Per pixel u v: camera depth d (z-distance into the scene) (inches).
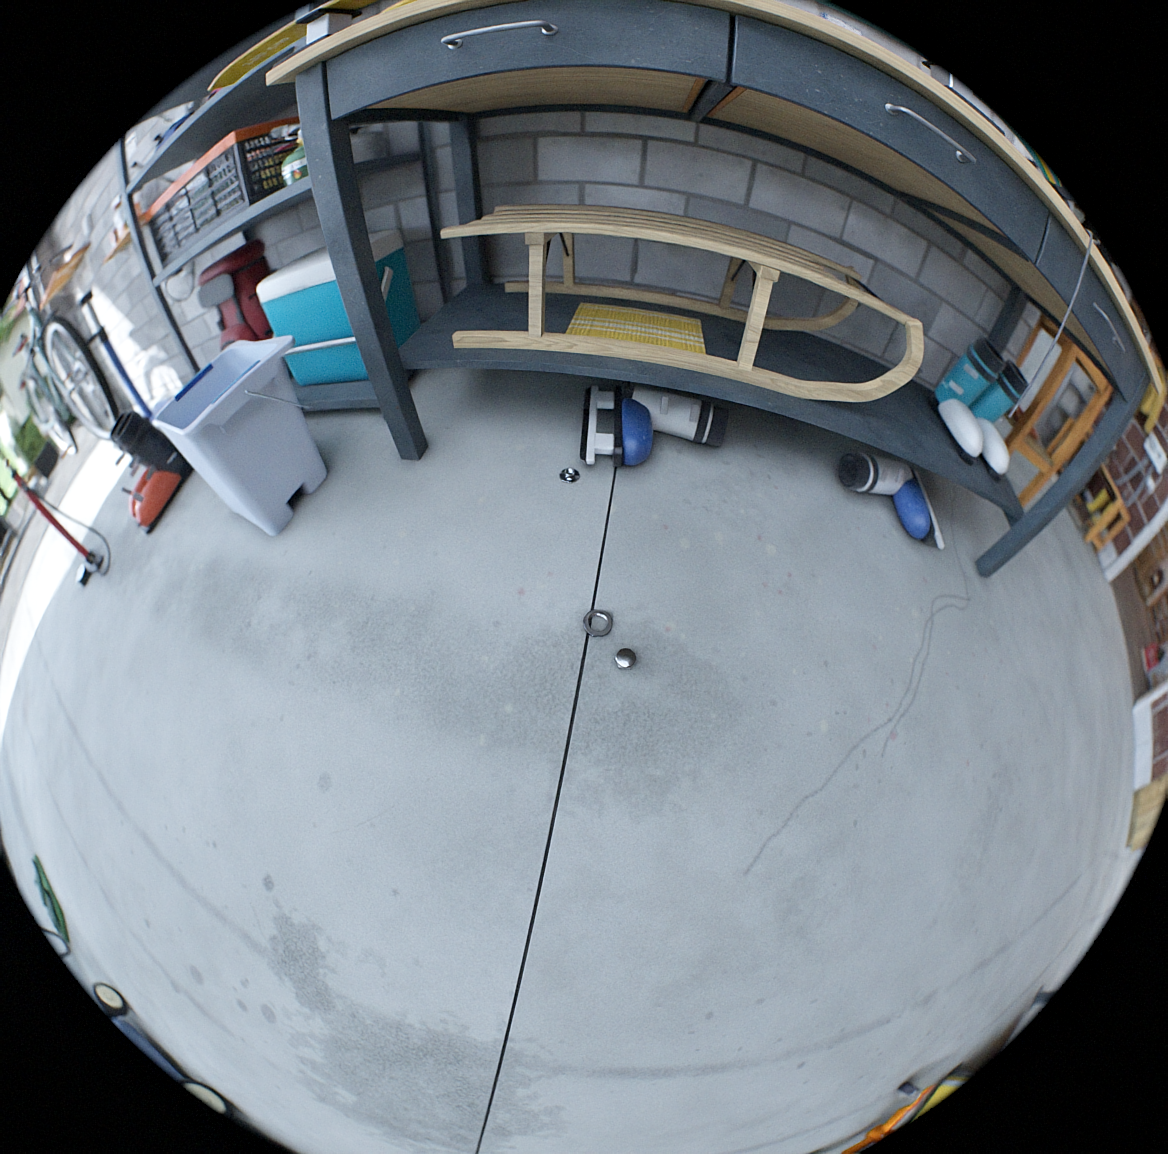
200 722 18.99
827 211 19.57
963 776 17.15
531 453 30.95
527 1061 10.12
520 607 24.28
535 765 19.71
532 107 15.35
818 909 14.58
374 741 19.90
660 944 14.58
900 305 24.43
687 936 14.73
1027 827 12.61
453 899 15.77
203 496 30.04
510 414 33.59
